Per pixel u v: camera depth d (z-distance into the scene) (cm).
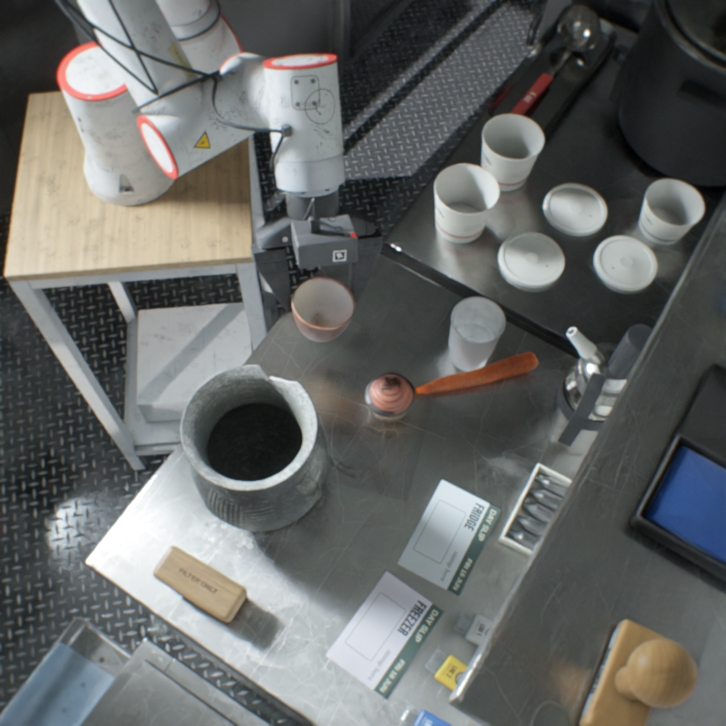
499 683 42.3
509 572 99.6
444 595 98.2
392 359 112.9
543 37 144.6
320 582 98.7
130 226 124.8
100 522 192.7
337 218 89.9
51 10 196.1
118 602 184.1
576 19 143.3
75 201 126.9
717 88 111.3
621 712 40.1
